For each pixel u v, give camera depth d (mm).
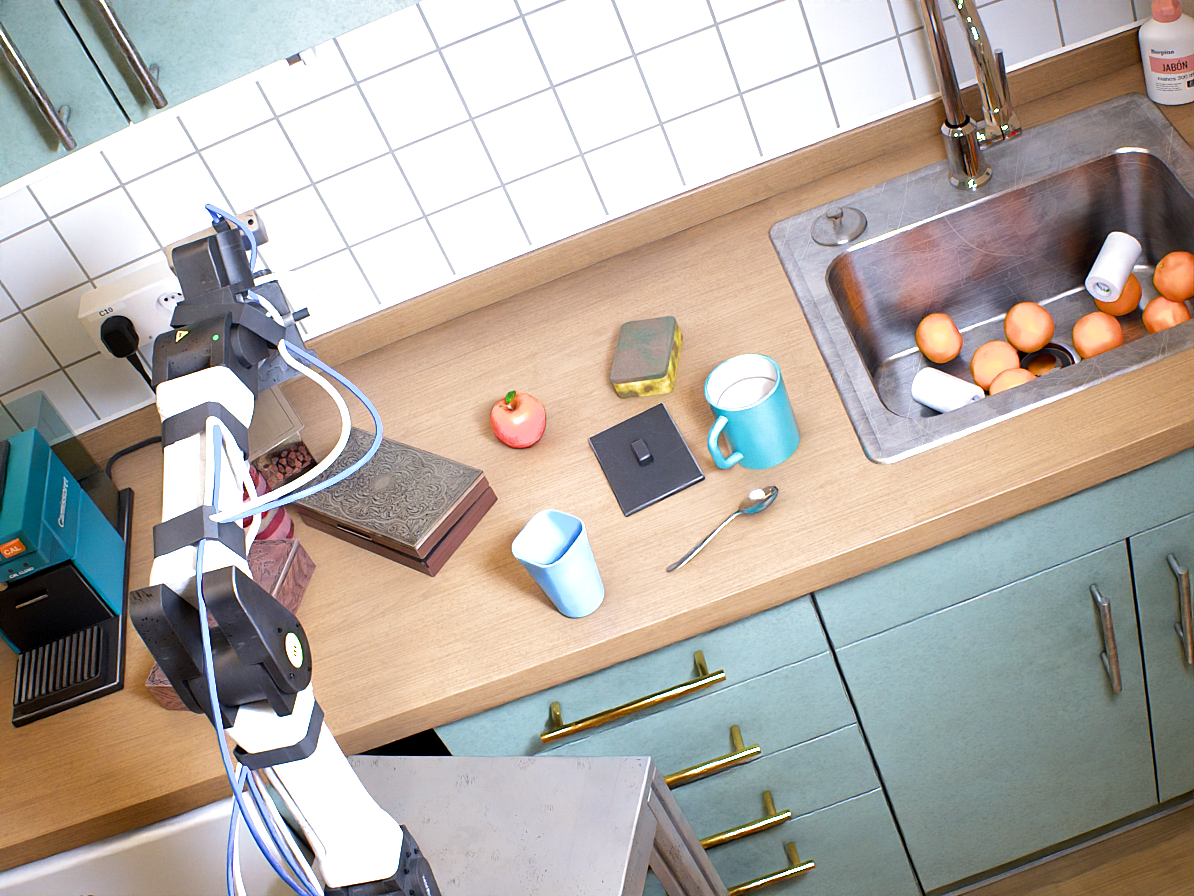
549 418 1834
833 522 1589
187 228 1875
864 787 1898
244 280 1332
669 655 1674
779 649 1698
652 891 1971
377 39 1757
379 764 1593
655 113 1882
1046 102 1932
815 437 1676
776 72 1870
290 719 1204
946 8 1846
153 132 1782
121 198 1831
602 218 1967
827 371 1737
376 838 1298
